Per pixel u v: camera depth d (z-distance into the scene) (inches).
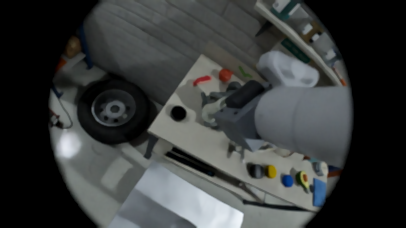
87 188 38.01
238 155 24.86
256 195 48.58
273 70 5.58
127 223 14.62
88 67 54.37
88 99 43.00
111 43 42.25
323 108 3.52
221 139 24.83
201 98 27.01
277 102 5.27
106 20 35.09
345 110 2.85
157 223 15.97
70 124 43.29
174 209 17.53
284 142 5.10
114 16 33.25
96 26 38.05
